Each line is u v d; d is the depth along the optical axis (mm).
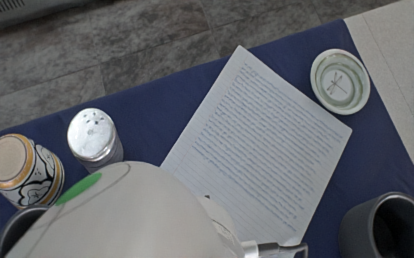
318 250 467
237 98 537
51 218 103
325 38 580
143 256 74
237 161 503
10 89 1615
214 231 121
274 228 474
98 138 417
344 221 449
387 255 458
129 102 522
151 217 88
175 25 1779
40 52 1689
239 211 479
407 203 403
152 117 520
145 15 1791
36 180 416
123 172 116
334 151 515
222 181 492
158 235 82
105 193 102
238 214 478
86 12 1780
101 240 78
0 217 461
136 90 530
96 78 1656
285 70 558
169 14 1800
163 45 1736
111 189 104
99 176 117
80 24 1754
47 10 1739
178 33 1764
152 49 1725
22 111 1582
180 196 109
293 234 472
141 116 519
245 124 523
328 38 580
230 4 1841
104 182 111
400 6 617
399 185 503
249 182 494
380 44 586
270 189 492
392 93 556
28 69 1655
